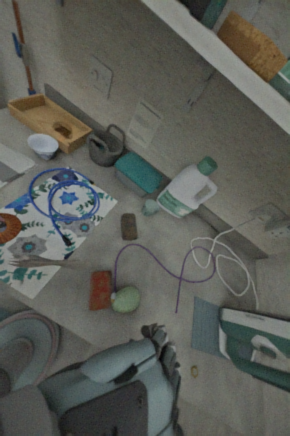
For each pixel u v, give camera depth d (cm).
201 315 47.4
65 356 91.0
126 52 41.4
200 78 38.4
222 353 44.1
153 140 56.0
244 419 39.4
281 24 28.2
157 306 43.1
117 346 7.9
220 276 58.2
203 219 70.8
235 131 42.9
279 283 59.6
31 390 5.3
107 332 35.3
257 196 53.4
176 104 44.7
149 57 40.0
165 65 39.7
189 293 49.5
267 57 19.6
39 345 78.5
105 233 46.5
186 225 64.0
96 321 35.4
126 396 6.4
